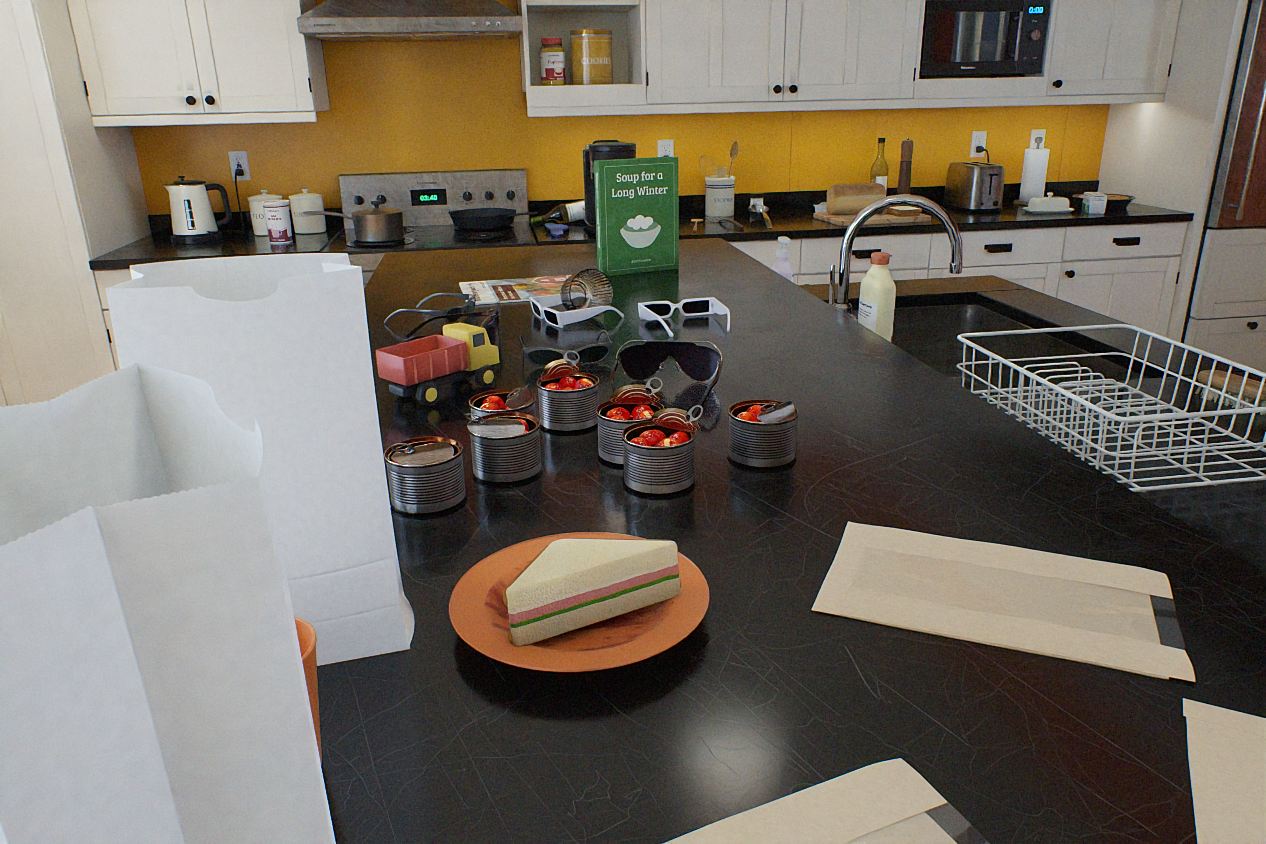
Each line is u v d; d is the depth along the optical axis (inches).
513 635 24.84
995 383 89.59
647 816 19.89
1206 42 139.22
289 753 11.56
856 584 28.88
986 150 157.68
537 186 150.46
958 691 23.79
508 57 142.99
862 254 137.11
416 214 146.01
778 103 138.72
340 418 22.95
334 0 122.32
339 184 145.35
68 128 117.31
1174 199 148.07
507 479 36.72
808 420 43.28
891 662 25.03
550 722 22.91
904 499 34.85
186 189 130.86
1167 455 48.97
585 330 60.27
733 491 35.82
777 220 144.73
